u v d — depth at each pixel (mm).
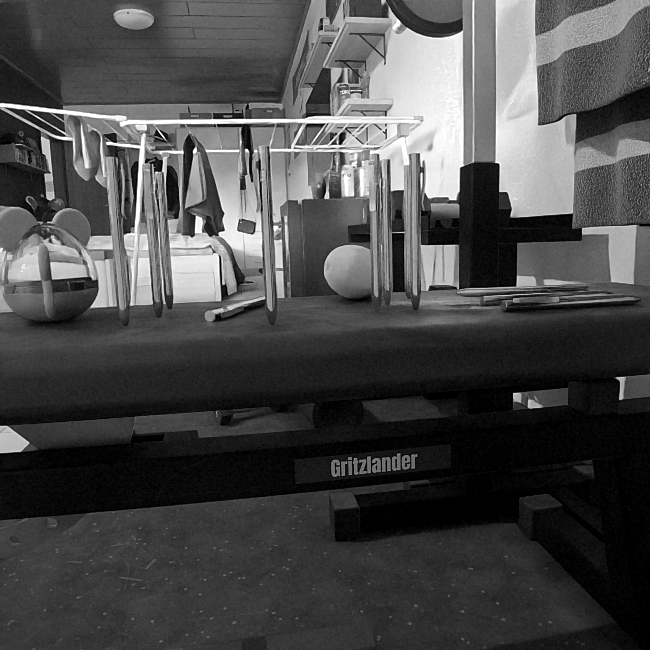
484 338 398
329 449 508
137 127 1499
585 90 532
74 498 476
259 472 500
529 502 862
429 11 948
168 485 488
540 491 926
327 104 3136
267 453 499
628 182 528
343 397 391
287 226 2257
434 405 1560
